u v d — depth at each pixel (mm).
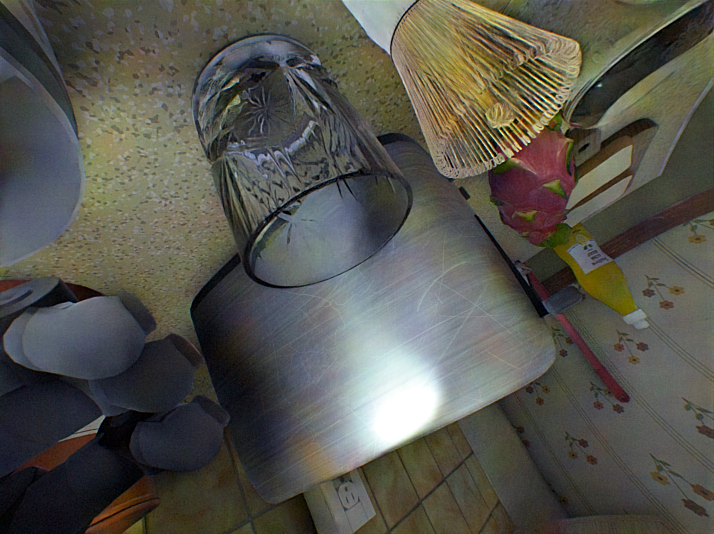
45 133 134
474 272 218
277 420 265
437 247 224
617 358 984
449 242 225
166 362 57
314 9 176
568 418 1039
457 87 133
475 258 222
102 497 66
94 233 233
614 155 427
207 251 301
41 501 64
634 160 516
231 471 442
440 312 213
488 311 208
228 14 162
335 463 240
